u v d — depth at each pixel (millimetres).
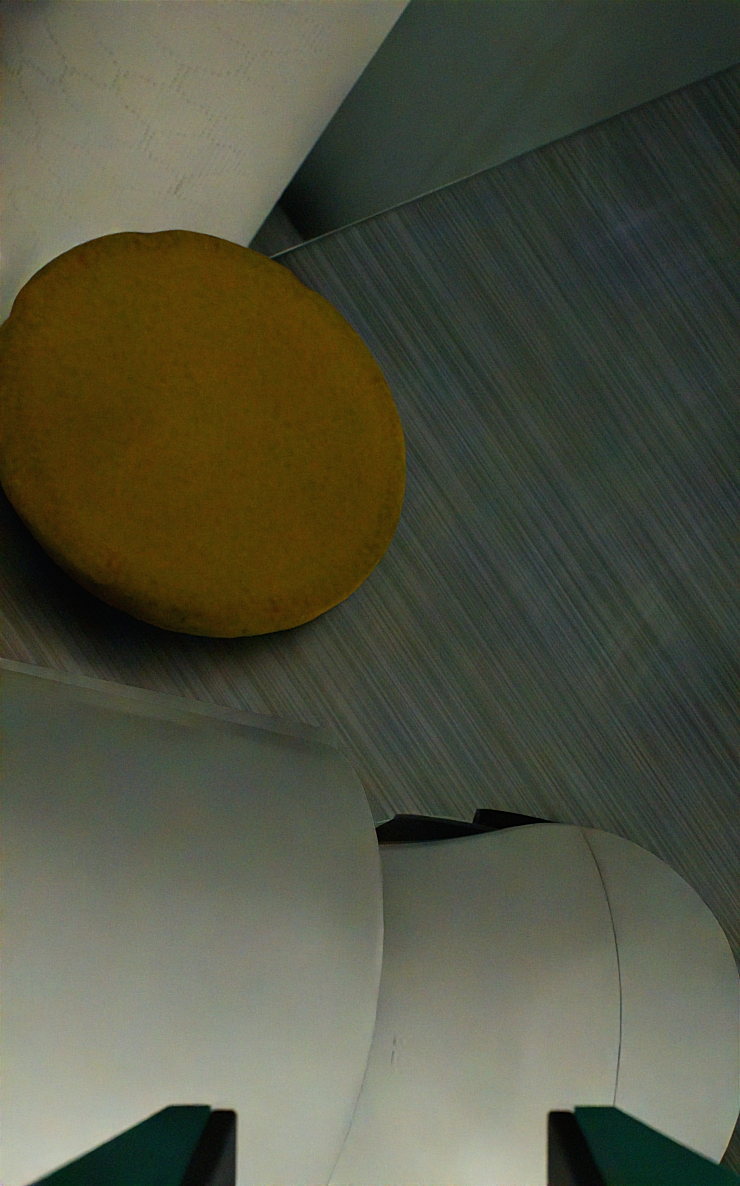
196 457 320
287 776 244
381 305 374
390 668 346
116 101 532
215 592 314
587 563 376
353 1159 249
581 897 253
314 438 333
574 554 375
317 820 240
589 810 356
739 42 559
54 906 215
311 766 249
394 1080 244
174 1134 119
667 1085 250
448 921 249
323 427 334
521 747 354
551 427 384
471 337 382
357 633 345
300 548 325
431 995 245
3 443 304
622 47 592
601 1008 246
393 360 371
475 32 635
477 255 390
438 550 360
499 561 366
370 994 232
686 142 431
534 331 390
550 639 365
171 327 324
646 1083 248
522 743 354
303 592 323
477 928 248
